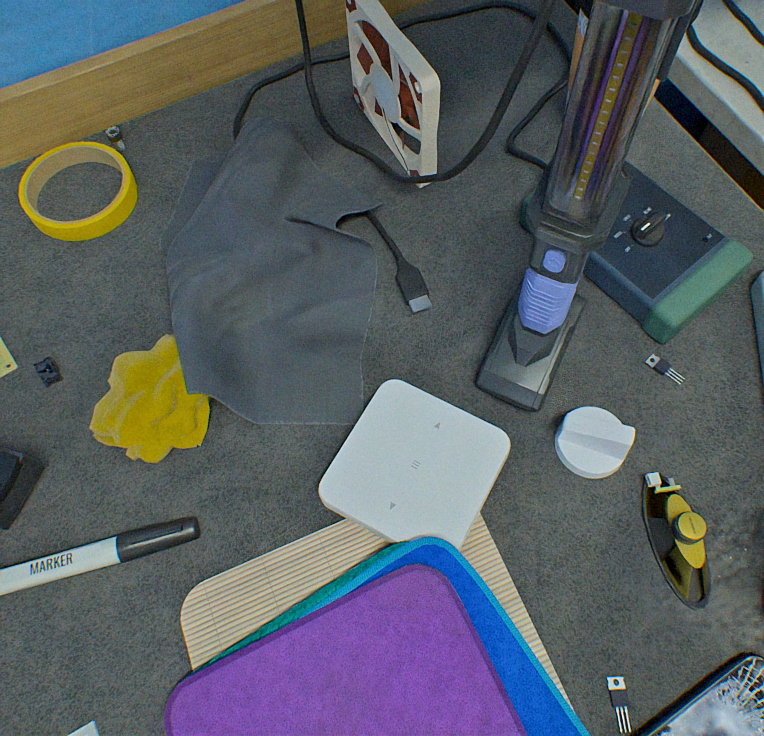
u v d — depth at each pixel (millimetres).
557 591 506
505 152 678
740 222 641
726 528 525
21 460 510
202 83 715
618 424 524
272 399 569
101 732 472
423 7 763
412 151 680
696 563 491
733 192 655
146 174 670
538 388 546
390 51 578
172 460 550
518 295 566
